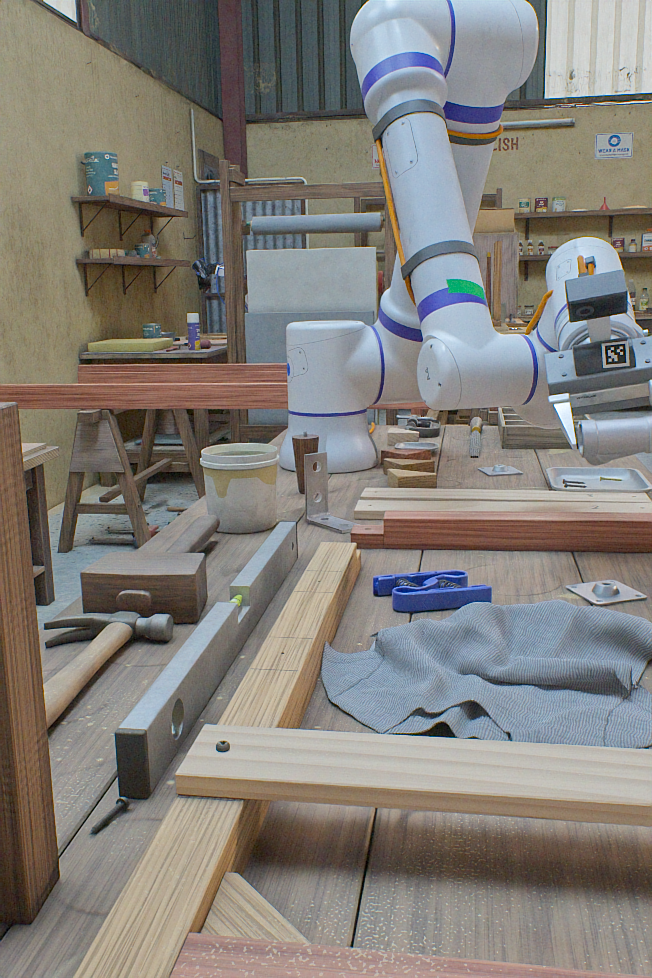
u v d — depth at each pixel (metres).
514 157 7.795
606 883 0.567
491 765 0.589
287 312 4.838
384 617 1.021
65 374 4.904
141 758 0.663
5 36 4.245
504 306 5.311
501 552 1.253
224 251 4.781
